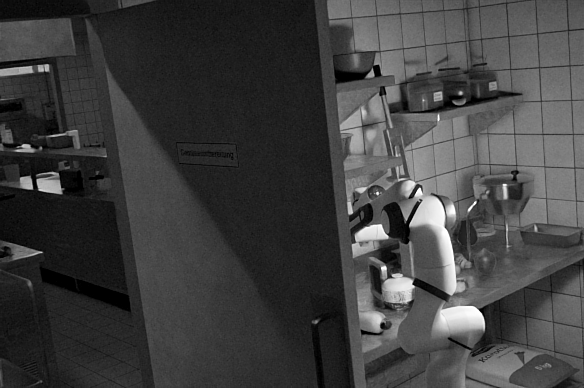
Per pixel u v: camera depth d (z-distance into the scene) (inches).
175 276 96.43
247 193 81.71
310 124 72.19
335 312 74.93
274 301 82.05
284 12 71.72
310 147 72.84
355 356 74.92
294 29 71.18
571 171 140.43
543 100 141.74
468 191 153.96
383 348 102.12
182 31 84.54
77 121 420.37
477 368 143.10
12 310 168.46
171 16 85.52
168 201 94.01
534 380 135.29
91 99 424.81
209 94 83.18
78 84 419.35
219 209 86.21
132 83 94.67
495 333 158.47
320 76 69.89
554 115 140.66
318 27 69.04
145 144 95.32
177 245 94.54
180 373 100.54
